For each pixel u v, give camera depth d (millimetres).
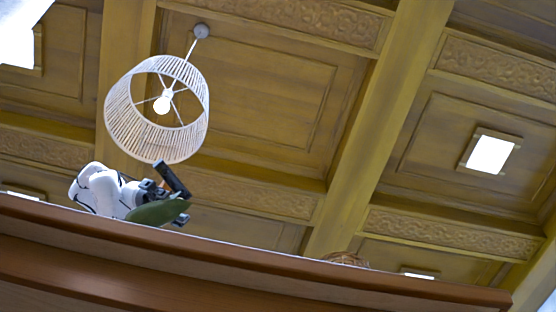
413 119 3133
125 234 764
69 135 3015
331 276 811
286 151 3271
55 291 716
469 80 2759
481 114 3109
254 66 2934
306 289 828
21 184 3441
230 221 3615
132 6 2520
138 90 2799
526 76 2742
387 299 845
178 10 2537
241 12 2547
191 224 3635
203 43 2850
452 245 3490
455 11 2732
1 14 338
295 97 3049
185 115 3120
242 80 2985
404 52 2670
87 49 2860
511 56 2665
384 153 3041
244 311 777
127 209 1193
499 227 3431
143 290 756
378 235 3417
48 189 3464
